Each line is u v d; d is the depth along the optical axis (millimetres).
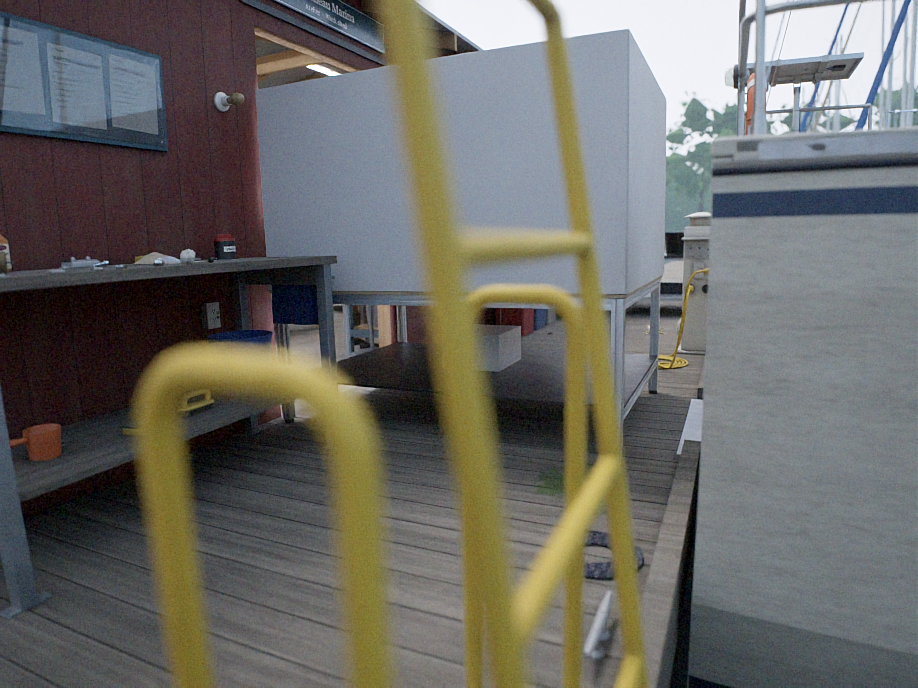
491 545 396
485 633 409
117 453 1857
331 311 2722
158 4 2467
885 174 1241
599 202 2331
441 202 373
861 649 1413
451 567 1737
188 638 442
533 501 2166
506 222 2499
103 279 1686
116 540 1923
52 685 1255
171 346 2638
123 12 2323
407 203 2672
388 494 2260
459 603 1560
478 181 2519
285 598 1595
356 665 366
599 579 1648
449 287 378
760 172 1362
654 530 1919
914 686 1388
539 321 6269
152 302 2537
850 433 1353
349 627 364
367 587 356
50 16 2061
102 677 1285
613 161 2284
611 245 2339
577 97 2298
